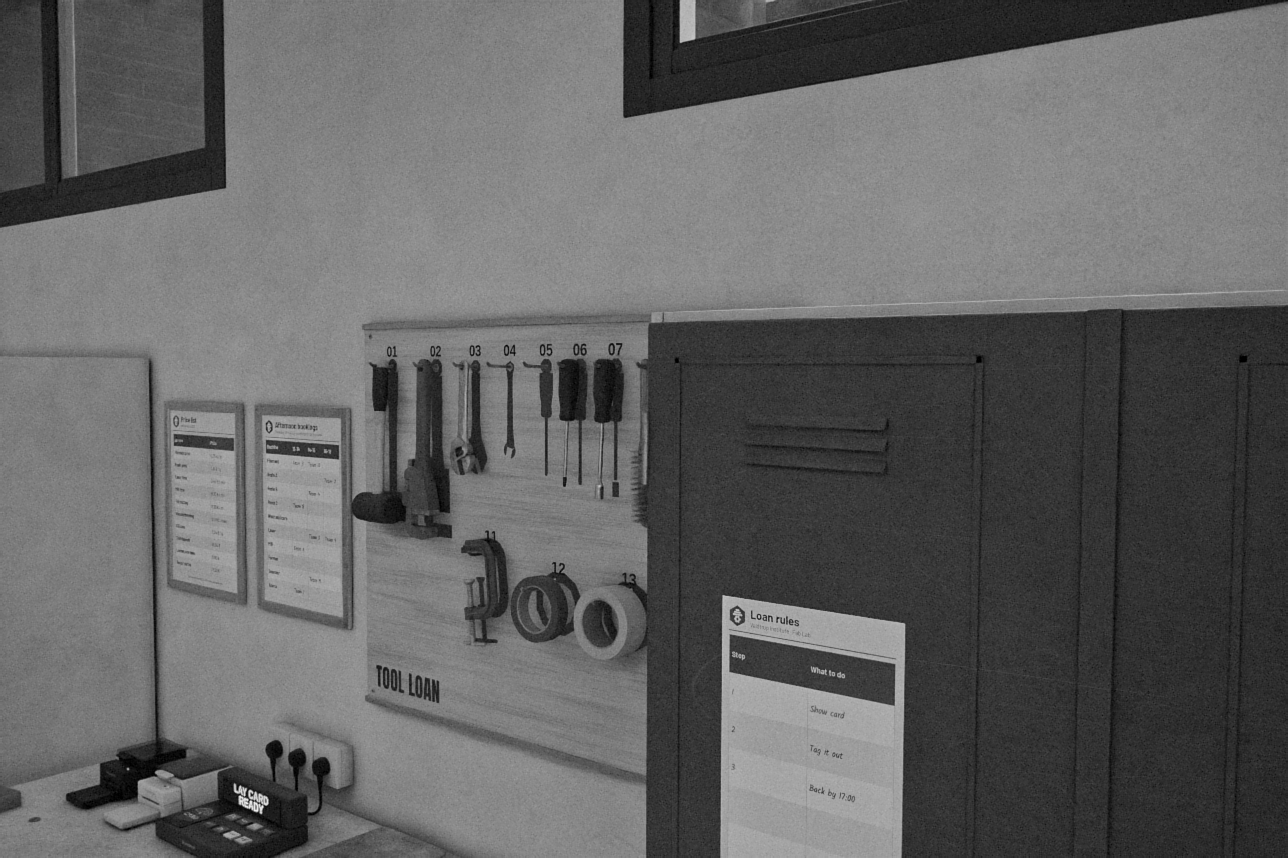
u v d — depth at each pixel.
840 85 1.640
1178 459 0.924
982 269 1.518
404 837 2.244
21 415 2.651
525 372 2.035
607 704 1.943
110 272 3.008
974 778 1.042
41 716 2.711
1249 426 0.891
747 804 1.203
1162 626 0.937
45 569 2.705
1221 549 0.907
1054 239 1.457
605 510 1.929
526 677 2.063
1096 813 0.972
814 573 1.142
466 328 2.127
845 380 1.112
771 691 1.179
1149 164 1.382
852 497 1.112
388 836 2.248
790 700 1.165
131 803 2.471
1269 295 0.898
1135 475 0.945
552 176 2.000
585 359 1.944
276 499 2.559
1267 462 0.884
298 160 2.467
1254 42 1.306
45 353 3.265
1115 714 0.963
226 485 2.686
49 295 3.235
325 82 2.397
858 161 1.627
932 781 1.070
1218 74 1.331
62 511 2.731
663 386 1.253
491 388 2.091
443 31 2.162
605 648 1.840
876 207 1.612
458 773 2.217
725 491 1.206
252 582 2.643
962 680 1.048
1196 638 0.921
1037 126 1.465
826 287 1.667
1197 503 0.916
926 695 1.071
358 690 2.406
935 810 1.070
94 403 2.780
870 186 1.616
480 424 2.114
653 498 1.268
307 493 2.484
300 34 2.445
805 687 1.153
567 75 1.969
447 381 2.166
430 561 2.217
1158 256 1.380
